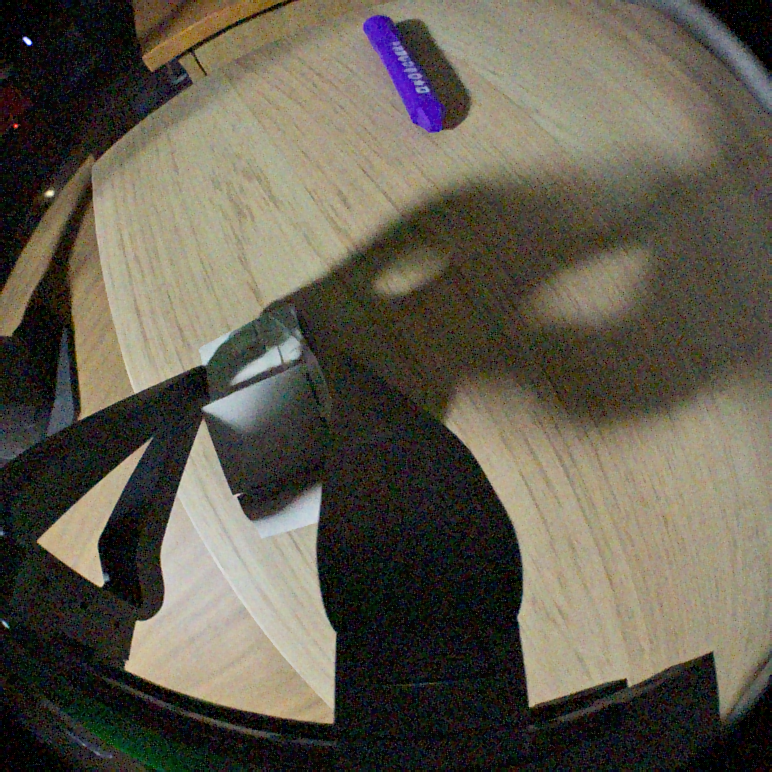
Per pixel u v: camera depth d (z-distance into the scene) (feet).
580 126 0.388
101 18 3.132
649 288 0.361
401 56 0.367
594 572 0.337
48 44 2.086
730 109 0.361
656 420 0.347
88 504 0.802
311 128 0.420
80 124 3.884
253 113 0.435
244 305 0.402
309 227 0.404
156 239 0.427
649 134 0.377
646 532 0.334
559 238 0.377
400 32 0.393
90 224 0.897
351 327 0.388
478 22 0.426
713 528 0.319
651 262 0.363
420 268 0.387
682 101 0.376
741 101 0.358
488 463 0.363
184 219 0.424
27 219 3.743
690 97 0.375
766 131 0.342
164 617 0.751
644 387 0.352
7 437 0.629
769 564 0.284
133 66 3.940
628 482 0.344
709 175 0.361
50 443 0.174
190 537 0.764
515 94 0.401
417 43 0.427
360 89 0.422
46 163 3.899
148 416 0.249
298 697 0.700
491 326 0.375
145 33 0.651
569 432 0.357
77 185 0.940
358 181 0.404
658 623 0.314
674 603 0.314
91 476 0.181
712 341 0.344
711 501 0.325
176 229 0.424
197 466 0.390
